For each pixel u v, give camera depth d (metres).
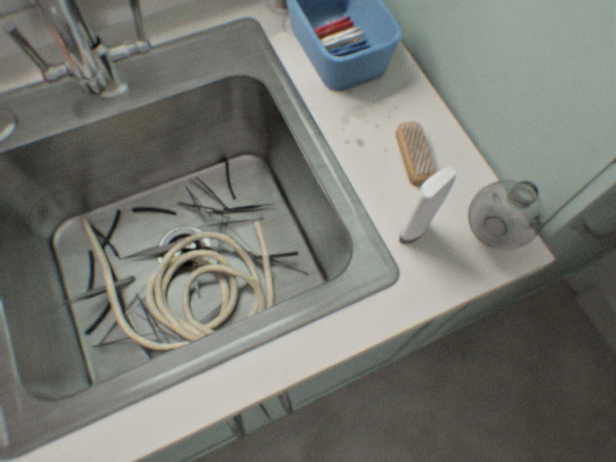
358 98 0.733
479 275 0.624
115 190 0.850
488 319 1.544
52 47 0.757
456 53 0.673
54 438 0.534
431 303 0.608
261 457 1.370
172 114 0.760
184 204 0.863
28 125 0.696
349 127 0.711
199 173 0.904
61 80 0.671
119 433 0.540
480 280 0.622
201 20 0.788
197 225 0.862
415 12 0.726
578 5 0.473
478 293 0.615
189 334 0.757
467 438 1.403
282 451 1.377
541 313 1.556
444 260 0.631
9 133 0.685
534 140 0.598
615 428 1.425
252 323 0.590
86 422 0.541
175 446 0.901
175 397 0.556
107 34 0.771
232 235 0.856
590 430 1.421
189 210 0.873
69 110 0.708
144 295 0.803
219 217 0.869
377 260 0.627
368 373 1.364
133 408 0.551
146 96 0.722
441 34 0.688
